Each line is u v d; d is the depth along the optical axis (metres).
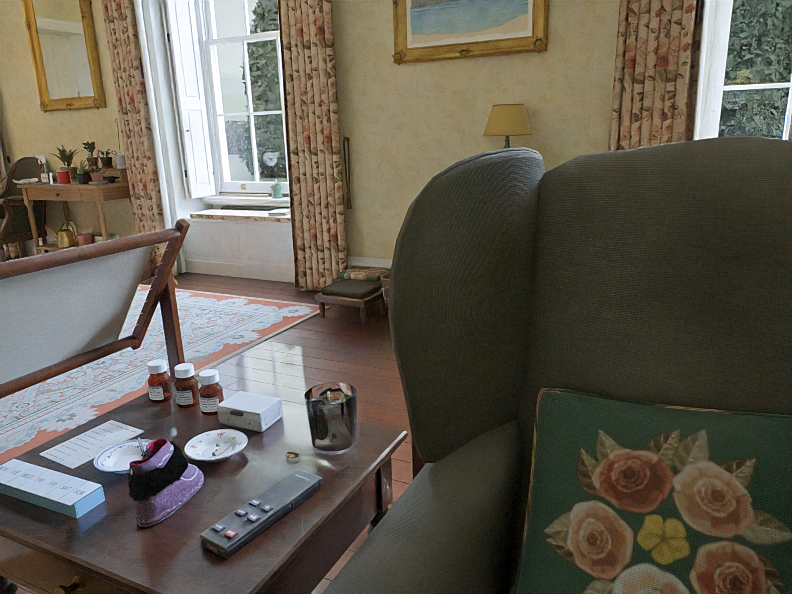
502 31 3.406
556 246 0.909
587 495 0.802
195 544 0.738
